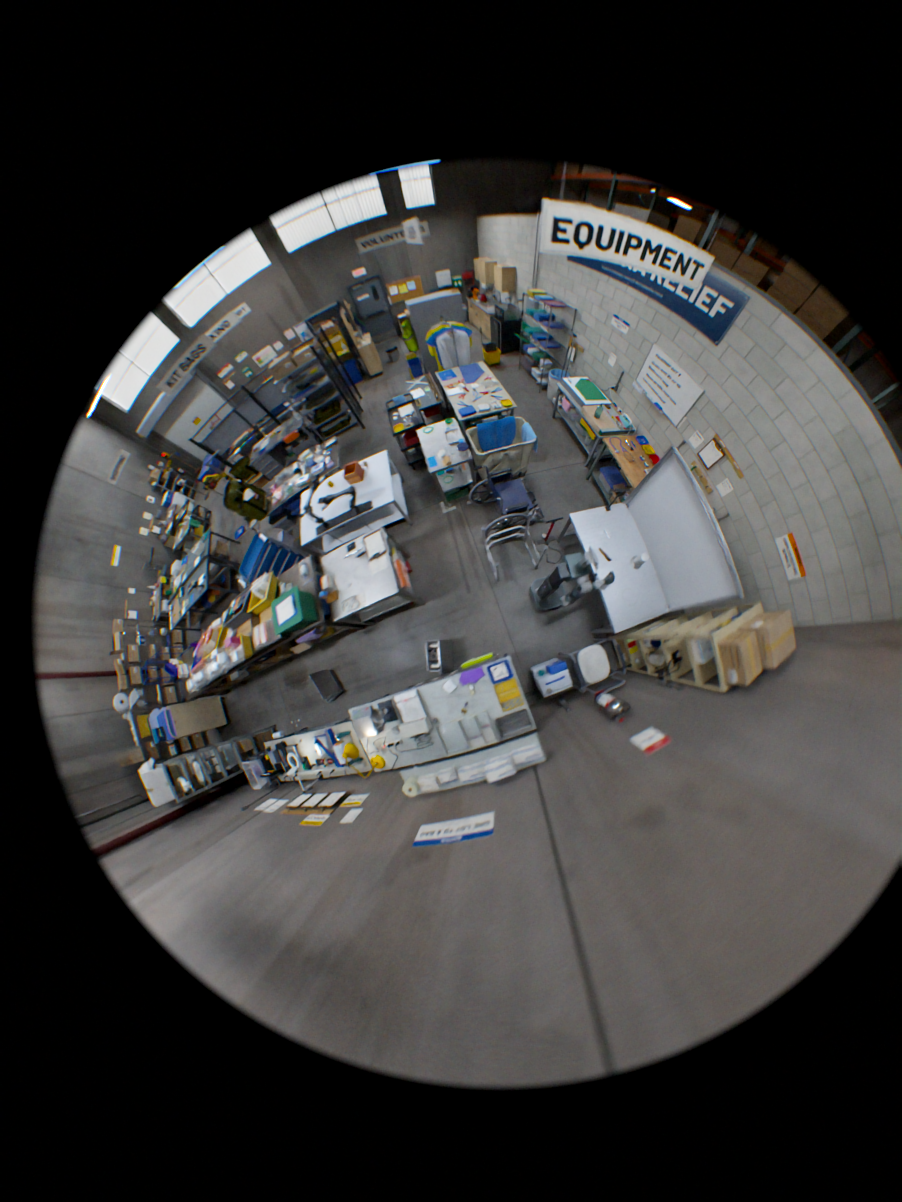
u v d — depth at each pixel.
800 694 0.721
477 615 3.131
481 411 2.412
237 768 2.050
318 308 1.764
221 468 3.334
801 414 0.522
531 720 2.162
